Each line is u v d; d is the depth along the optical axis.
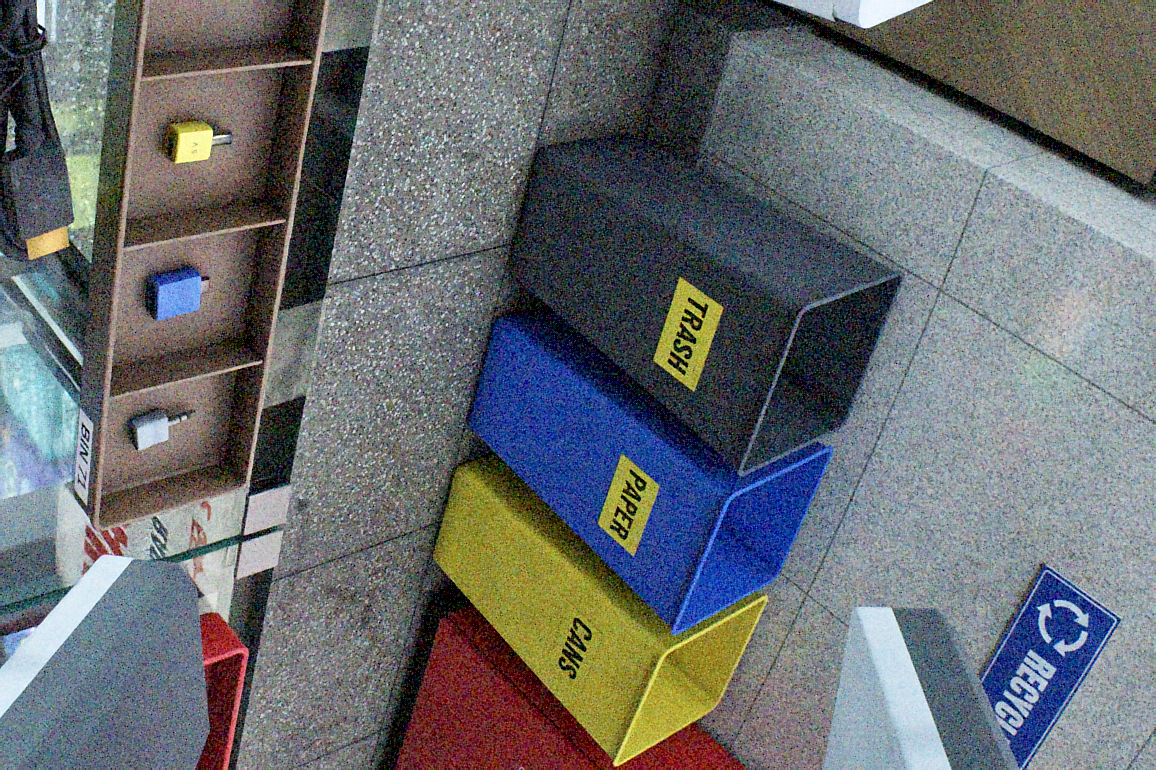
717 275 1.811
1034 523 1.727
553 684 2.200
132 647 0.102
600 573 2.133
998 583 1.783
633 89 2.181
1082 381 1.650
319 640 2.391
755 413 1.775
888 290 1.864
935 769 0.078
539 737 2.275
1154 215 1.695
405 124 1.909
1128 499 1.602
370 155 1.896
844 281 1.789
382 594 2.438
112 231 0.444
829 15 1.698
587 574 2.127
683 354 1.880
